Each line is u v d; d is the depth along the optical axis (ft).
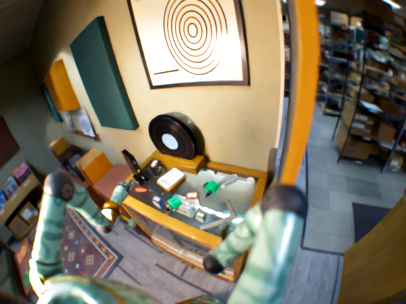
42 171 7.071
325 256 3.208
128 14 1.764
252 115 2.025
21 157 5.672
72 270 3.918
